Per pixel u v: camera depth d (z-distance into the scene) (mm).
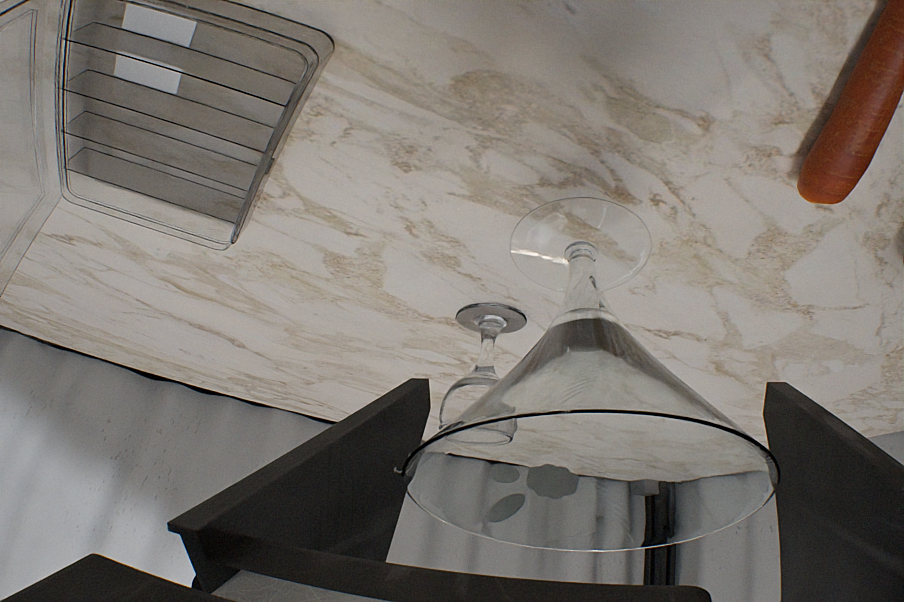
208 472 583
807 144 192
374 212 276
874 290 281
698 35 156
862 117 152
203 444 605
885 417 502
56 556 432
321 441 78
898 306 293
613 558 763
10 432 493
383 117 214
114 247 336
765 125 188
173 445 597
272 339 452
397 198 264
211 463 592
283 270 341
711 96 181
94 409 560
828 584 54
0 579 374
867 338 338
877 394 438
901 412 484
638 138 208
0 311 495
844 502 58
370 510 88
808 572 62
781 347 365
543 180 240
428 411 122
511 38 170
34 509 450
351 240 302
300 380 548
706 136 200
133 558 482
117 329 485
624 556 766
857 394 441
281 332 436
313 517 69
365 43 178
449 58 182
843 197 189
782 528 79
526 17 161
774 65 160
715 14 146
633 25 157
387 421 98
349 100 206
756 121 187
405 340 421
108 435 560
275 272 345
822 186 186
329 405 623
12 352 541
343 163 243
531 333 386
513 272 315
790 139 192
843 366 385
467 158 232
